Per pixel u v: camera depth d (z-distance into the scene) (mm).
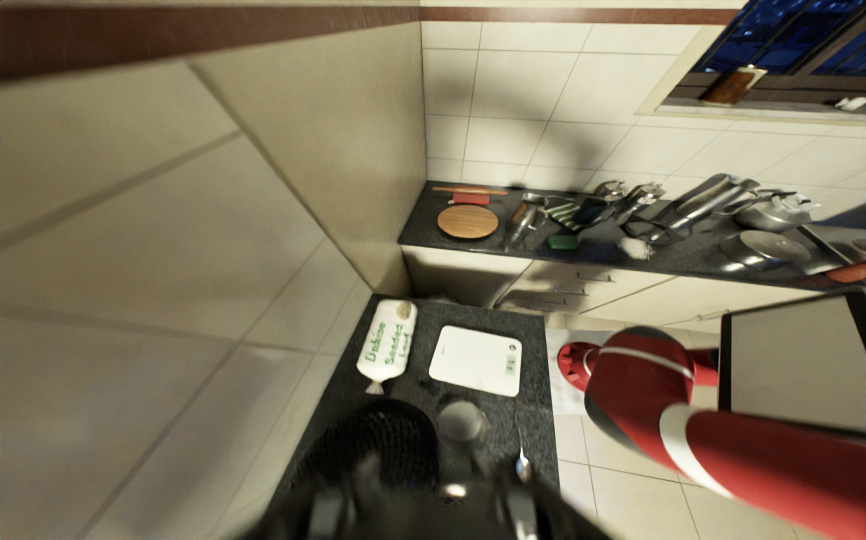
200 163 193
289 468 425
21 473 138
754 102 732
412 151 795
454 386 518
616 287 986
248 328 276
